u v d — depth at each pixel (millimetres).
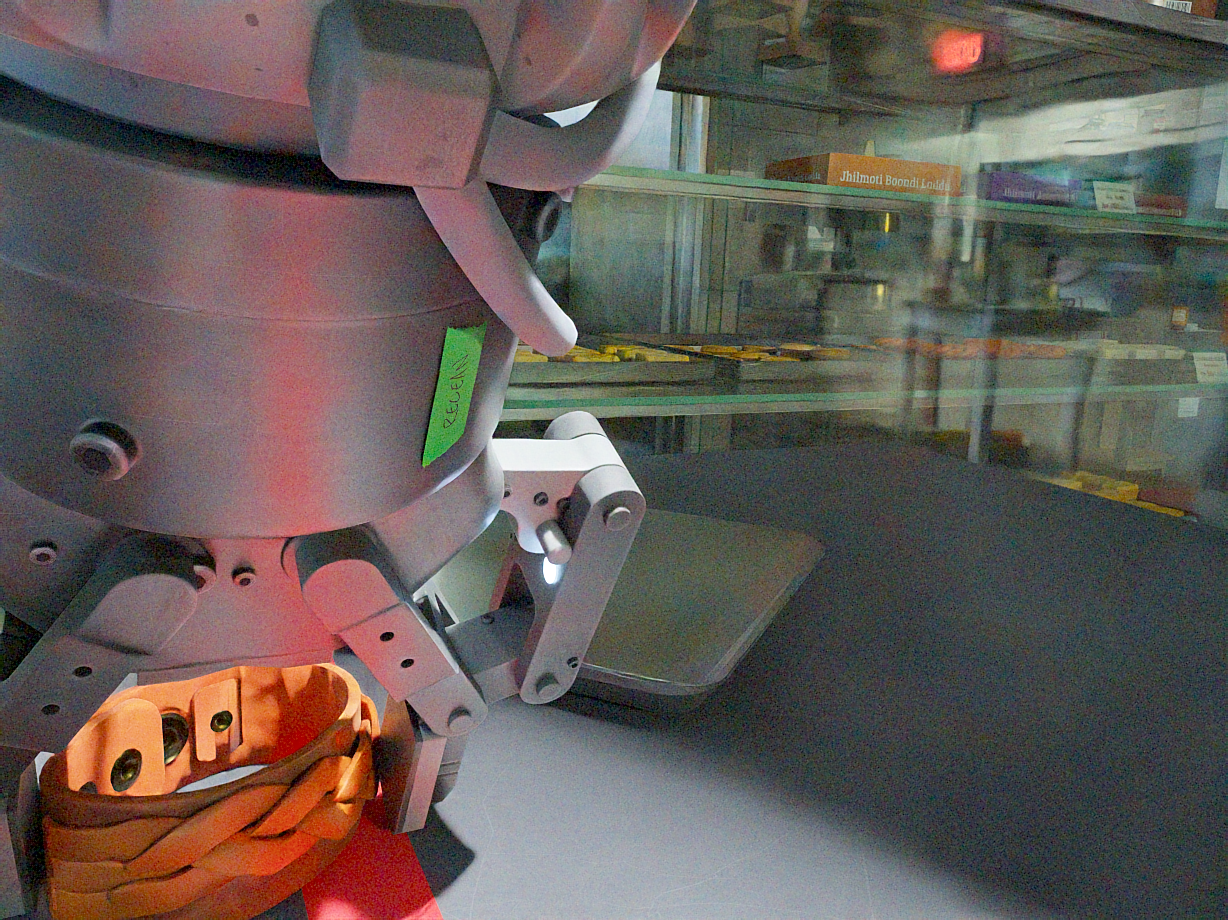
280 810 180
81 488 101
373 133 66
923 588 401
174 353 91
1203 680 318
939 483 611
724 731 269
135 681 284
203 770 232
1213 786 250
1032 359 1213
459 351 108
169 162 81
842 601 381
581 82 86
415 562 157
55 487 101
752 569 366
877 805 234
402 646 160
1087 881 208
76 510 104
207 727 229
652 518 435
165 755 222
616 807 229
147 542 131
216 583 143
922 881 205
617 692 272
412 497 118
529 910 191
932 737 270
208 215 83
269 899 187
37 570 130
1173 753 267
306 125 86
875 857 213
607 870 205
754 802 233
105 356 91
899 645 337
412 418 108
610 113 105
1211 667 329
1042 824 229
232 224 84
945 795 240
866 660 323
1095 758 262
